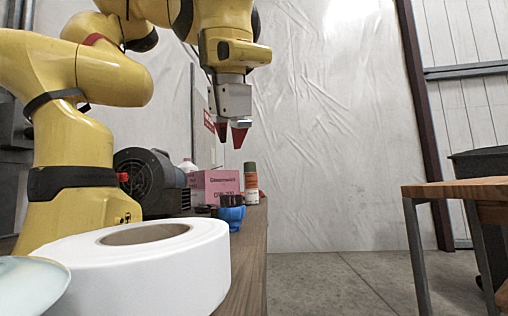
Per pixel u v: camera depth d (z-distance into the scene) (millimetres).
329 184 2747
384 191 2663
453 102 2733
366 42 2959
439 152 2674
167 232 219
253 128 2960
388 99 2806
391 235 2589
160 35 1267
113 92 372
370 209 2653
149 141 1069
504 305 746
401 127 2739
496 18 2809
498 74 2715
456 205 2575
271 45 3114
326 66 2979
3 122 441
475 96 2712
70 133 314
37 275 66
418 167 2653
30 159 501
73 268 105
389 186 2664
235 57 233
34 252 136
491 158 1372
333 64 2975
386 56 2899
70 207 300
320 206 2726
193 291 128
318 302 1555
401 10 2881
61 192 299
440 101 2752
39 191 289
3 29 299
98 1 494
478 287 1638
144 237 212
